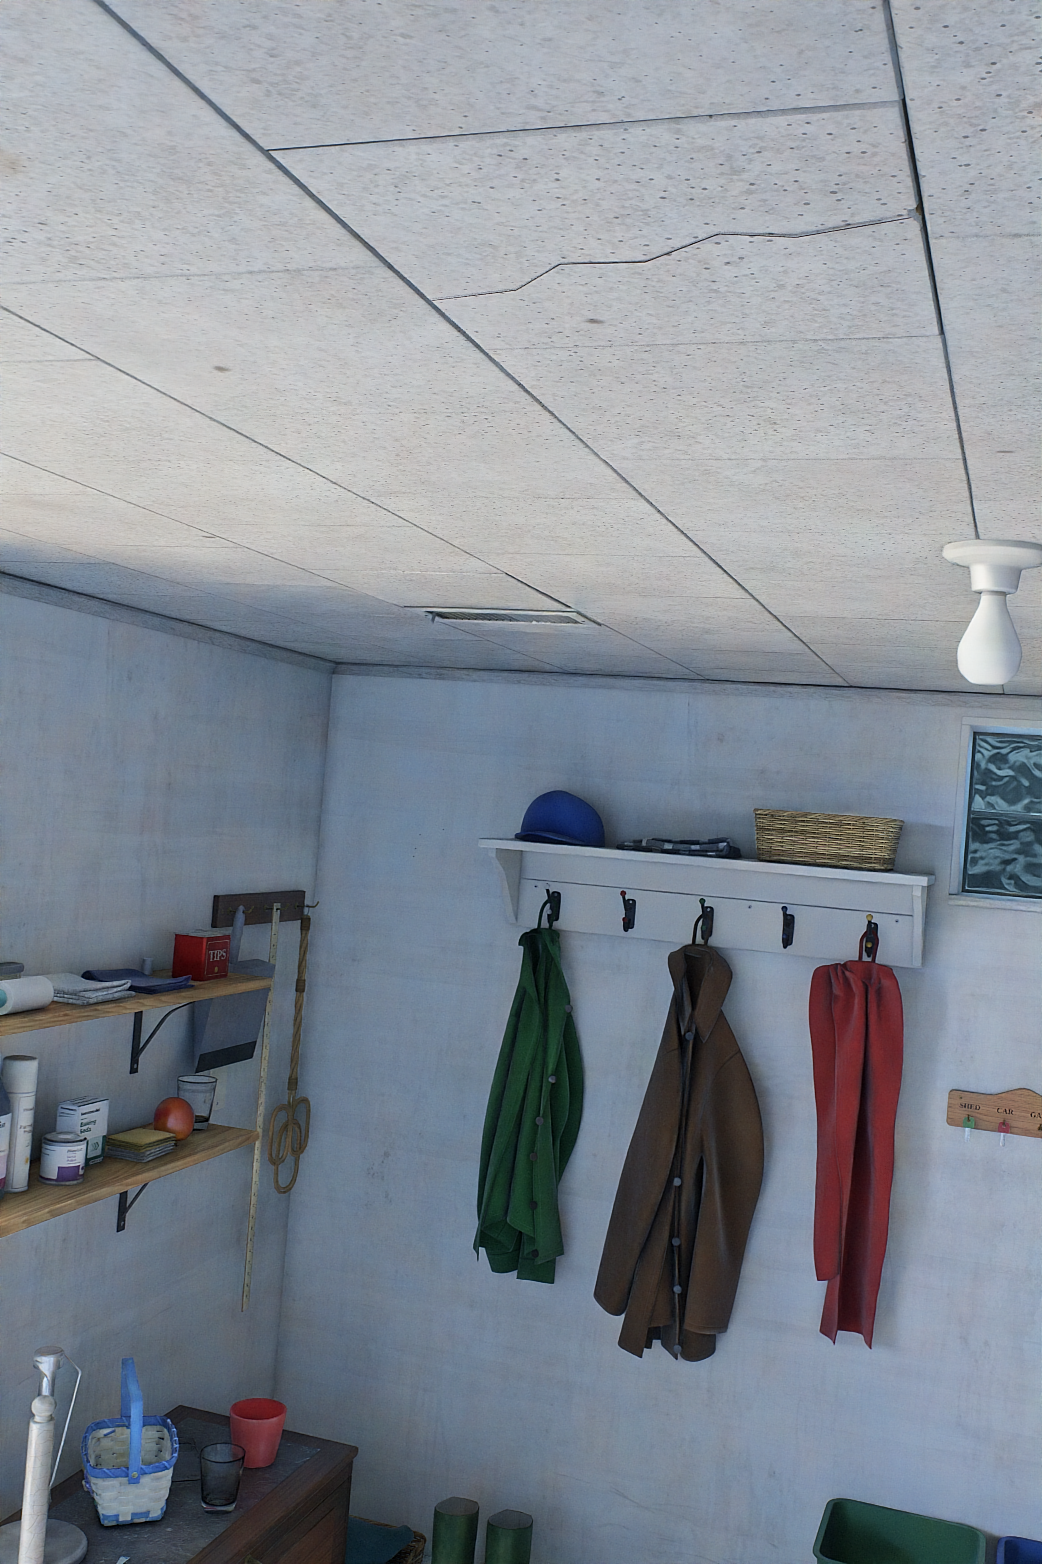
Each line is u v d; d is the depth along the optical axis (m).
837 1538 3.107
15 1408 2.653
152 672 2.899
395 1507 3.494
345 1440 3.542
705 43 0.611
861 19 0.584
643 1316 3.137
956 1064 3.127
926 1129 3.142
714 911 3.287
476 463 1.395
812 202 0.756
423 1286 3.494
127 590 2.551
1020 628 2.166
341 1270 3.563
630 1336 3.149
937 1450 3.108
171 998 2.655
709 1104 3.192
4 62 0.677
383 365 1.103
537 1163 3.243
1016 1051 3.090
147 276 0.950
